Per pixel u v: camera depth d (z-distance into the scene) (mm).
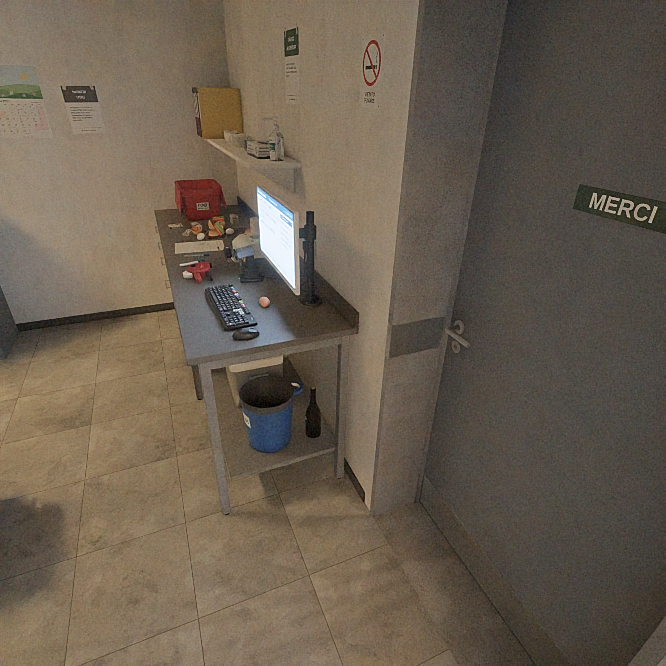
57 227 3258
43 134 2963
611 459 1086
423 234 1386
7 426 2512
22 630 1571
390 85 1272
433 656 1529
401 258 1396
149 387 2871
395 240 1400
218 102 2941
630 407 1016
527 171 1171
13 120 2868
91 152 3123
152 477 2205
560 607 1342
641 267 937
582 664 1298
